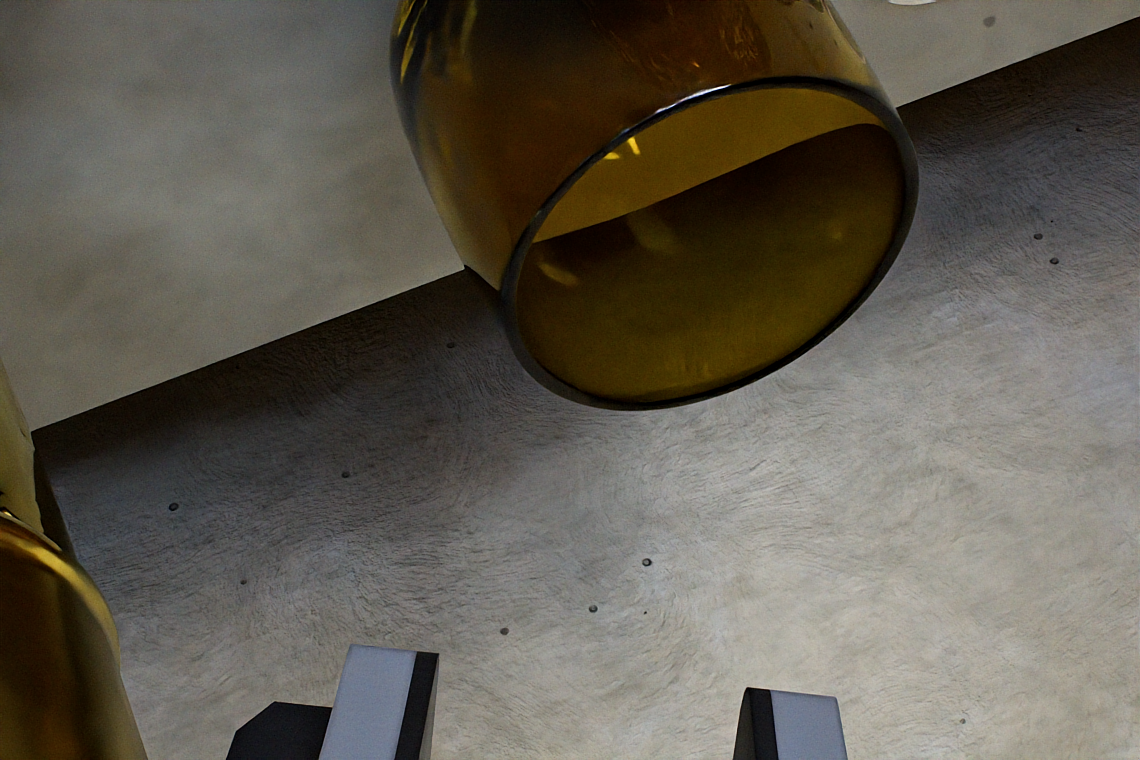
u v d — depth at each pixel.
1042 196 0.640
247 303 0.471
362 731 0.154
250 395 0.636
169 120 0.427
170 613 0.594
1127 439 0.585
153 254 0.451
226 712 0.572
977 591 0.563
